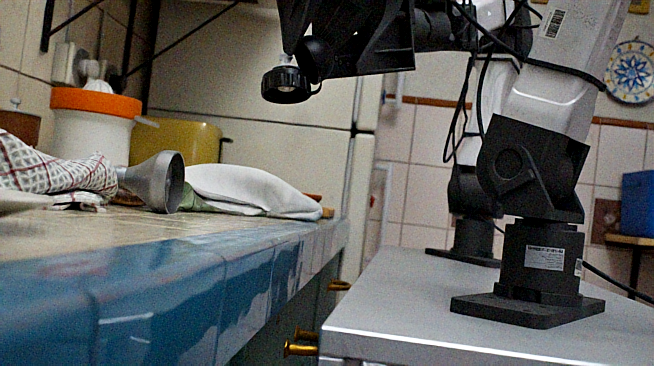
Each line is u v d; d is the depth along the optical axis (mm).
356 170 1722
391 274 721
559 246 521
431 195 2284
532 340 406
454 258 1098
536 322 452
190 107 1763
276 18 1754
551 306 509
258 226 672
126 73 1687
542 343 399
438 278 741
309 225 852
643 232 1984
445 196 2280
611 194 2237
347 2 733
